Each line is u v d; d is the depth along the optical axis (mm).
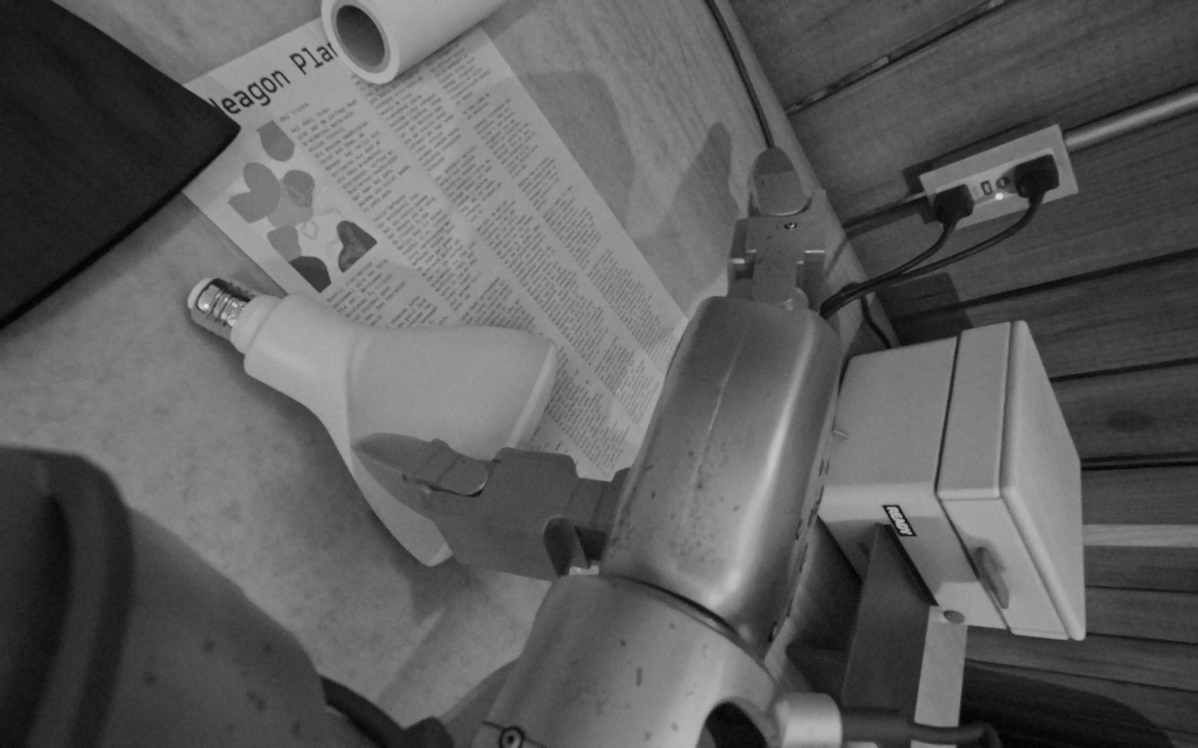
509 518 155
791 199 188
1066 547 503
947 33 559
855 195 686
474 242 340
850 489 513
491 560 170
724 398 135
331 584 259
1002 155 554
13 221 194
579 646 111
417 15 287
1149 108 508
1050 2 506
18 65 203
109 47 223
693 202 502
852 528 533
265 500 247
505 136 369
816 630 524
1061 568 478
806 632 512
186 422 233
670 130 496
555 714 103
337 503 266
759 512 124
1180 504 689
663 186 476
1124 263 611
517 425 215
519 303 355
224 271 250
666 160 485
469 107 353
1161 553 827
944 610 553
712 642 112
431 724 97
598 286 404
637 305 429
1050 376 727
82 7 232
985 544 473
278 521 249
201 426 236
